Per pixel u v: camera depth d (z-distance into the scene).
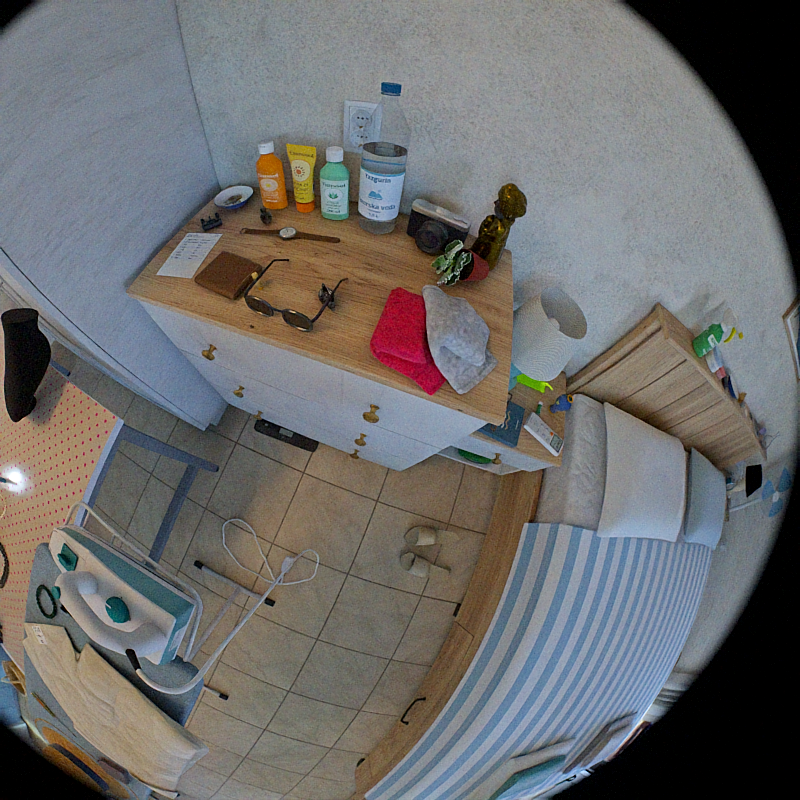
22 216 0.255
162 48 0.274
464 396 0.421
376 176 0.453
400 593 0.953
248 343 0.538
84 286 0.458
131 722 0.135
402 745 0.438
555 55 0.156
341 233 0.585
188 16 0.230
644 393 0.602
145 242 0.575
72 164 0.298
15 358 0.436
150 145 0.440
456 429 0.512
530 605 0.531
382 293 0.508
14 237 0.257
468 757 0.234
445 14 0.182
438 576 0.959
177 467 1.192
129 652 0.156
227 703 0.681
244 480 1.172
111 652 0.215
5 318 0.400
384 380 0.439
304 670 0.797
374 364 0.447
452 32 0.213
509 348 0.457
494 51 0.215
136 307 0.631
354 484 1.162
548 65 0.184
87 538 0.291
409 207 0.606
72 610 0.157
